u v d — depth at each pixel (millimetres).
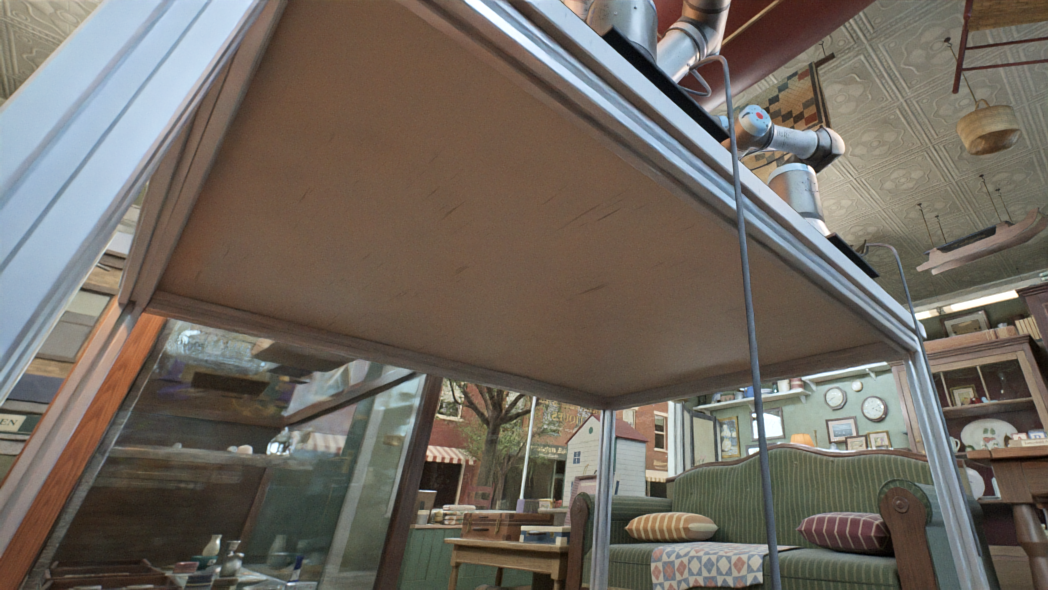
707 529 2467
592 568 1226
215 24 193
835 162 3842
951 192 4172
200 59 185
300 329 904
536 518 3135
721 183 497
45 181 150
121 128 161
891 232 4755
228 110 386
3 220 141
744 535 2478
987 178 3998
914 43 2884
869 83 3150
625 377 1217
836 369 1016
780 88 2874
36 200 147
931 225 4635
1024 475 1449
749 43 2117
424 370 1060
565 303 806
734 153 376
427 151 476
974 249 3831
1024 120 3421
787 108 2760
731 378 1167
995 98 3248
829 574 1598
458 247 644
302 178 516
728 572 1831
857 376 6499
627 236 614
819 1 1944
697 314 842
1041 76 3085
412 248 647
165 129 171
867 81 3135
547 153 476
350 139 462
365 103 422
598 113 385
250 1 206
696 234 607
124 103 170
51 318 152
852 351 986
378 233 614
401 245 641
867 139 3608
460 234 614
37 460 640
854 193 4200
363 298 797
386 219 585
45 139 148
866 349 968
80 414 676
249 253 665
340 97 416
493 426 7828
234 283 751
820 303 794
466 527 3246
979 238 3994
